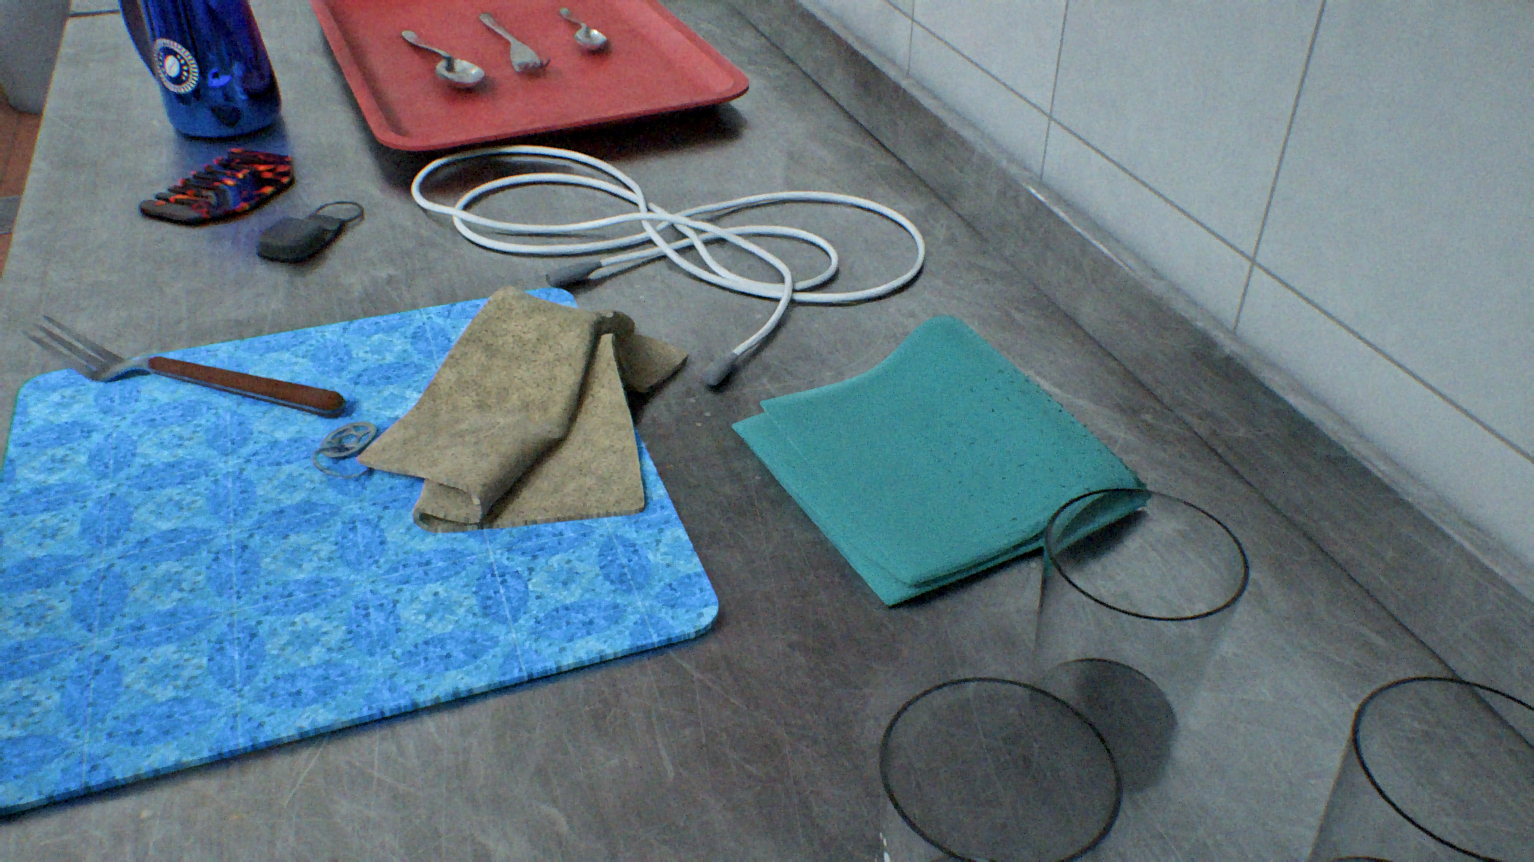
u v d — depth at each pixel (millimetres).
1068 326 770
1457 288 516
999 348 749
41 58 3244
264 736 504
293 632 550
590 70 1112
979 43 845
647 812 481
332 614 560
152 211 882
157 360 696
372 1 1247
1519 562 509
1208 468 656
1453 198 509
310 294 798
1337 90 555
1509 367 500
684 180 936
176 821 476
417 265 829
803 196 907
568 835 472
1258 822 478
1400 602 561
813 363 735
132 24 1007
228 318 773
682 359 730
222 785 490
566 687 532
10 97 3336
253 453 655
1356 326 573
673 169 952
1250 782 493
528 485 628
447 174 943
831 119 1032
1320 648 552
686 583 577
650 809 482
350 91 1077
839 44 1029
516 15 1232
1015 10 793
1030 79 793
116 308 782
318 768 497
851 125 1022
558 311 666
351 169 949
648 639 548
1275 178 603
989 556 589
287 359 728
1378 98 535
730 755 503
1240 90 614
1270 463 625
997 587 582
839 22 1046
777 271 824
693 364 734
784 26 1140
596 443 657
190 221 873
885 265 832
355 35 1181
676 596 570
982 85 852
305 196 912
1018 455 626
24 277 814
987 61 839
